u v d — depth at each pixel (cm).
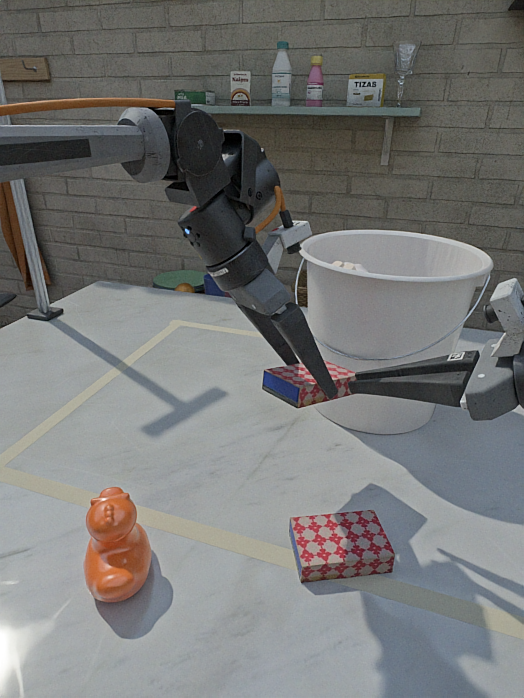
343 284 60.7
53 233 200.9
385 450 67.1
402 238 78.6
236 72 138.8
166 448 66.7
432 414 73.8
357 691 38.7
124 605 45.1
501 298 36.2
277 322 44.8
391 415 68.3
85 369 87.2
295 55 141.5
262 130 154.2
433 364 45.6
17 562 49.3
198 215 42.1
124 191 180.8
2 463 63.2
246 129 155.8
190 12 145.8
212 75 151.8
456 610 45.2
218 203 42.4
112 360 90.6
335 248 78.3
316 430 71.2
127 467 63.0
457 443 68.9
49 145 30.0
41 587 46.7
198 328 105.1
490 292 153.2
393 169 146.5
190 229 43.0
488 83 129.2
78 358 91.1
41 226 201.4
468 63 128.7
